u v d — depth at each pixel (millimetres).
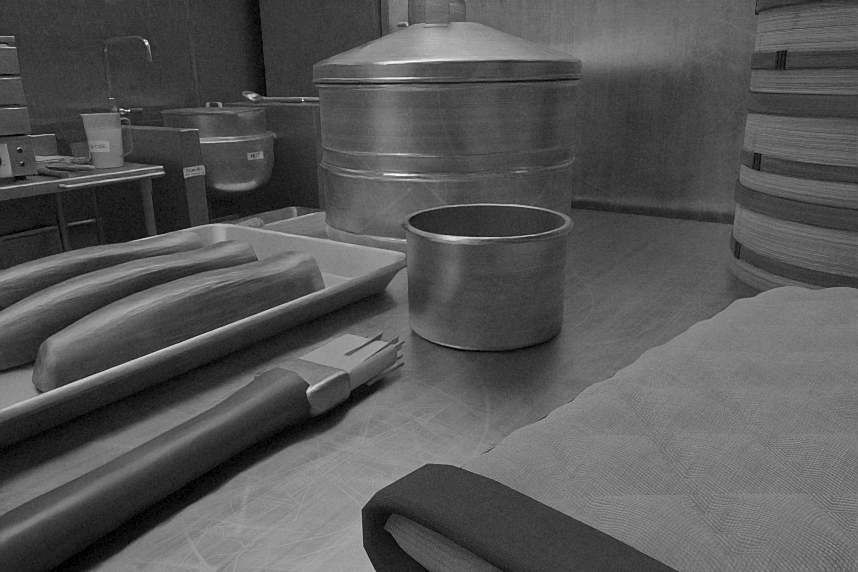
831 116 437
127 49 3231
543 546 176
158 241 528
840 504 198
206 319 402
